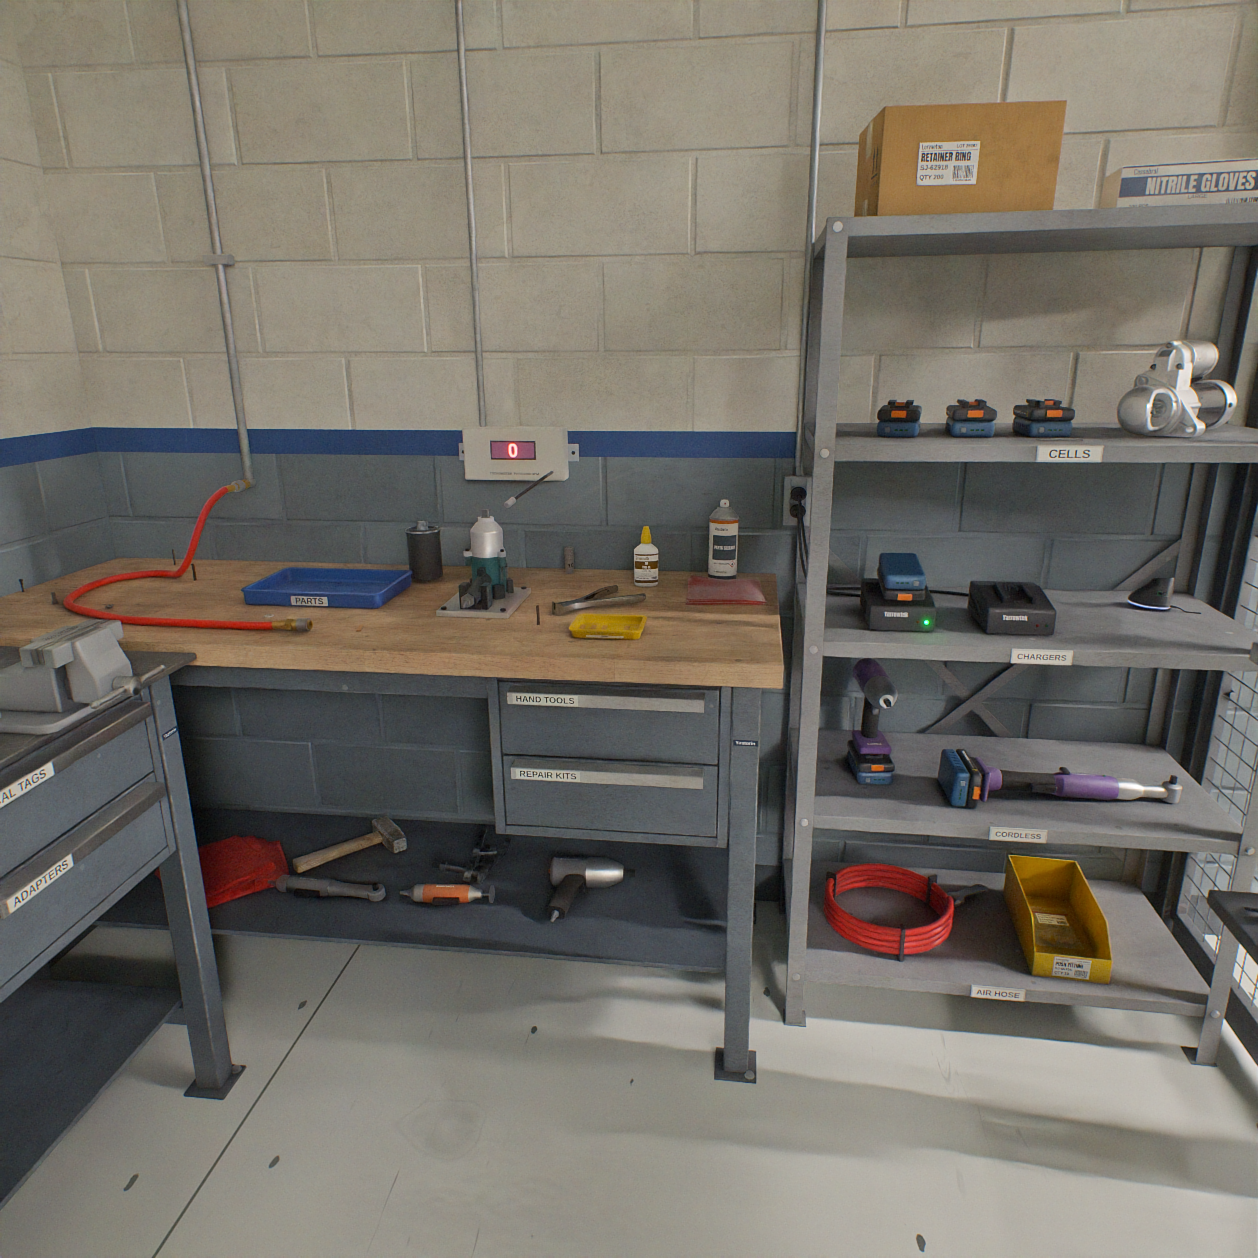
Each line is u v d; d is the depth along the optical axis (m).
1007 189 1.588
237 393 2.203
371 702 2.432
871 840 2.361
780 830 2.383
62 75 2.065
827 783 1.992
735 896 1.753
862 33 1.839
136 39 2.024
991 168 1.580
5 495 2.044
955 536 2.104
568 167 1.979
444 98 1.972
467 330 2.110
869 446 1.631
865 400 2.039
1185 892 2.192
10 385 2.050
